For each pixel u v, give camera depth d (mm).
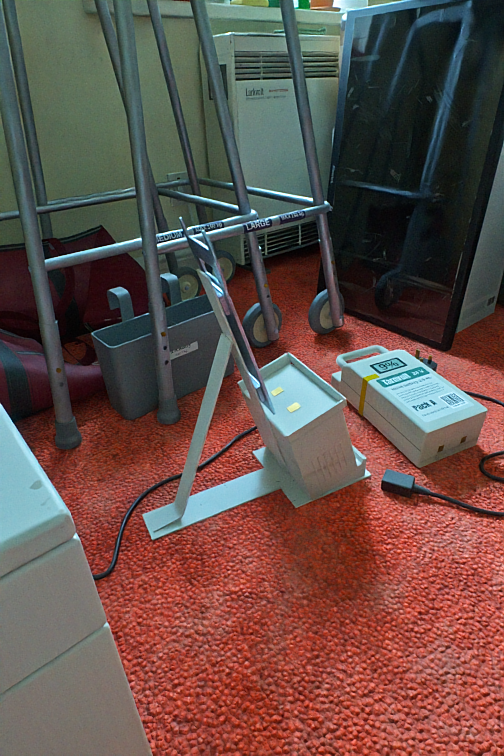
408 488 649
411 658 476
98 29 1064
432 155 912
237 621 516
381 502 653
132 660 484
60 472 729
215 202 961
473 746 411
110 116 1149
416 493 665
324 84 1321
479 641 488
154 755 414
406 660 474
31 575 145
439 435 685
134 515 650
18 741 169
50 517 144
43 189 1012
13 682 157
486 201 870
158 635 505
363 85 986
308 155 857
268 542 603
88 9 1015
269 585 551
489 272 1065
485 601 525
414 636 495
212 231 764
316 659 478
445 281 957
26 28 982
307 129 831
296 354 1019
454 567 563
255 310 990
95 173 1177
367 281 1105
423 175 936
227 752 414
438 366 955
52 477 720
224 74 1154
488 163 839
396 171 978
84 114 1111
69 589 157
